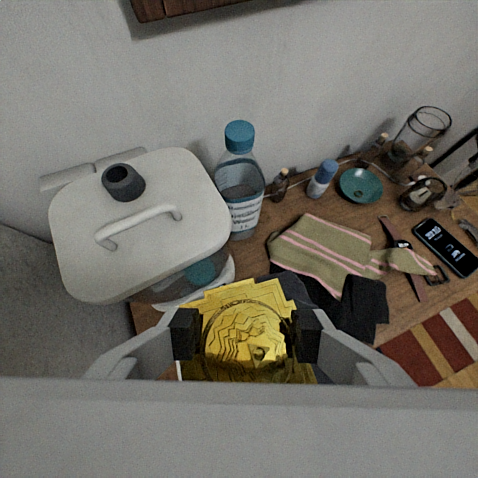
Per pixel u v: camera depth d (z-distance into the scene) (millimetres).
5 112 219
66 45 195
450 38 381
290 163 526
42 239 403
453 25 359
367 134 557
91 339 413
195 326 95
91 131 270
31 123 236
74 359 356
